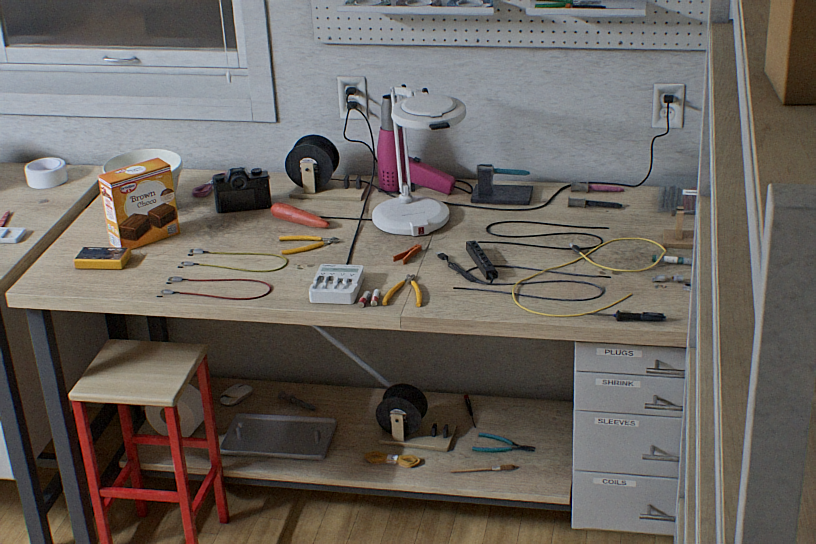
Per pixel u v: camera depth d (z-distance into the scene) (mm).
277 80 3275
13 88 3461
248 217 3153
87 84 3463
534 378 3554
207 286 2850
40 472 3607
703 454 1641
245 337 3670
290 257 2955
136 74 3518
